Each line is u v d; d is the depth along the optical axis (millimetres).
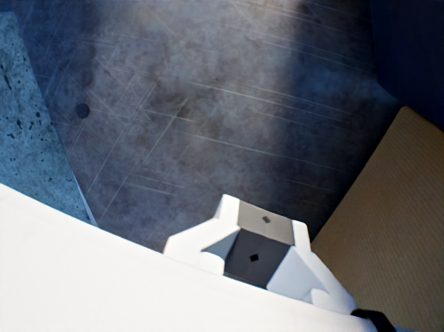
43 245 54
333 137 215
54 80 219
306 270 91
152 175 242
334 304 79
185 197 247
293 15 186
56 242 56
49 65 215
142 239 268
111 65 211
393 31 130
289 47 195
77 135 235
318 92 204
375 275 154
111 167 243
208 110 217
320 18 185
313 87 203
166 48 203
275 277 102
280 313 60
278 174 231
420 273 124
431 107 111
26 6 197
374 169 198
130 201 254
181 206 250
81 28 202
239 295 61
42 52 211
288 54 197
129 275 56
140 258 61
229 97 212
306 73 200
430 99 110
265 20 190
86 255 56
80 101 224
